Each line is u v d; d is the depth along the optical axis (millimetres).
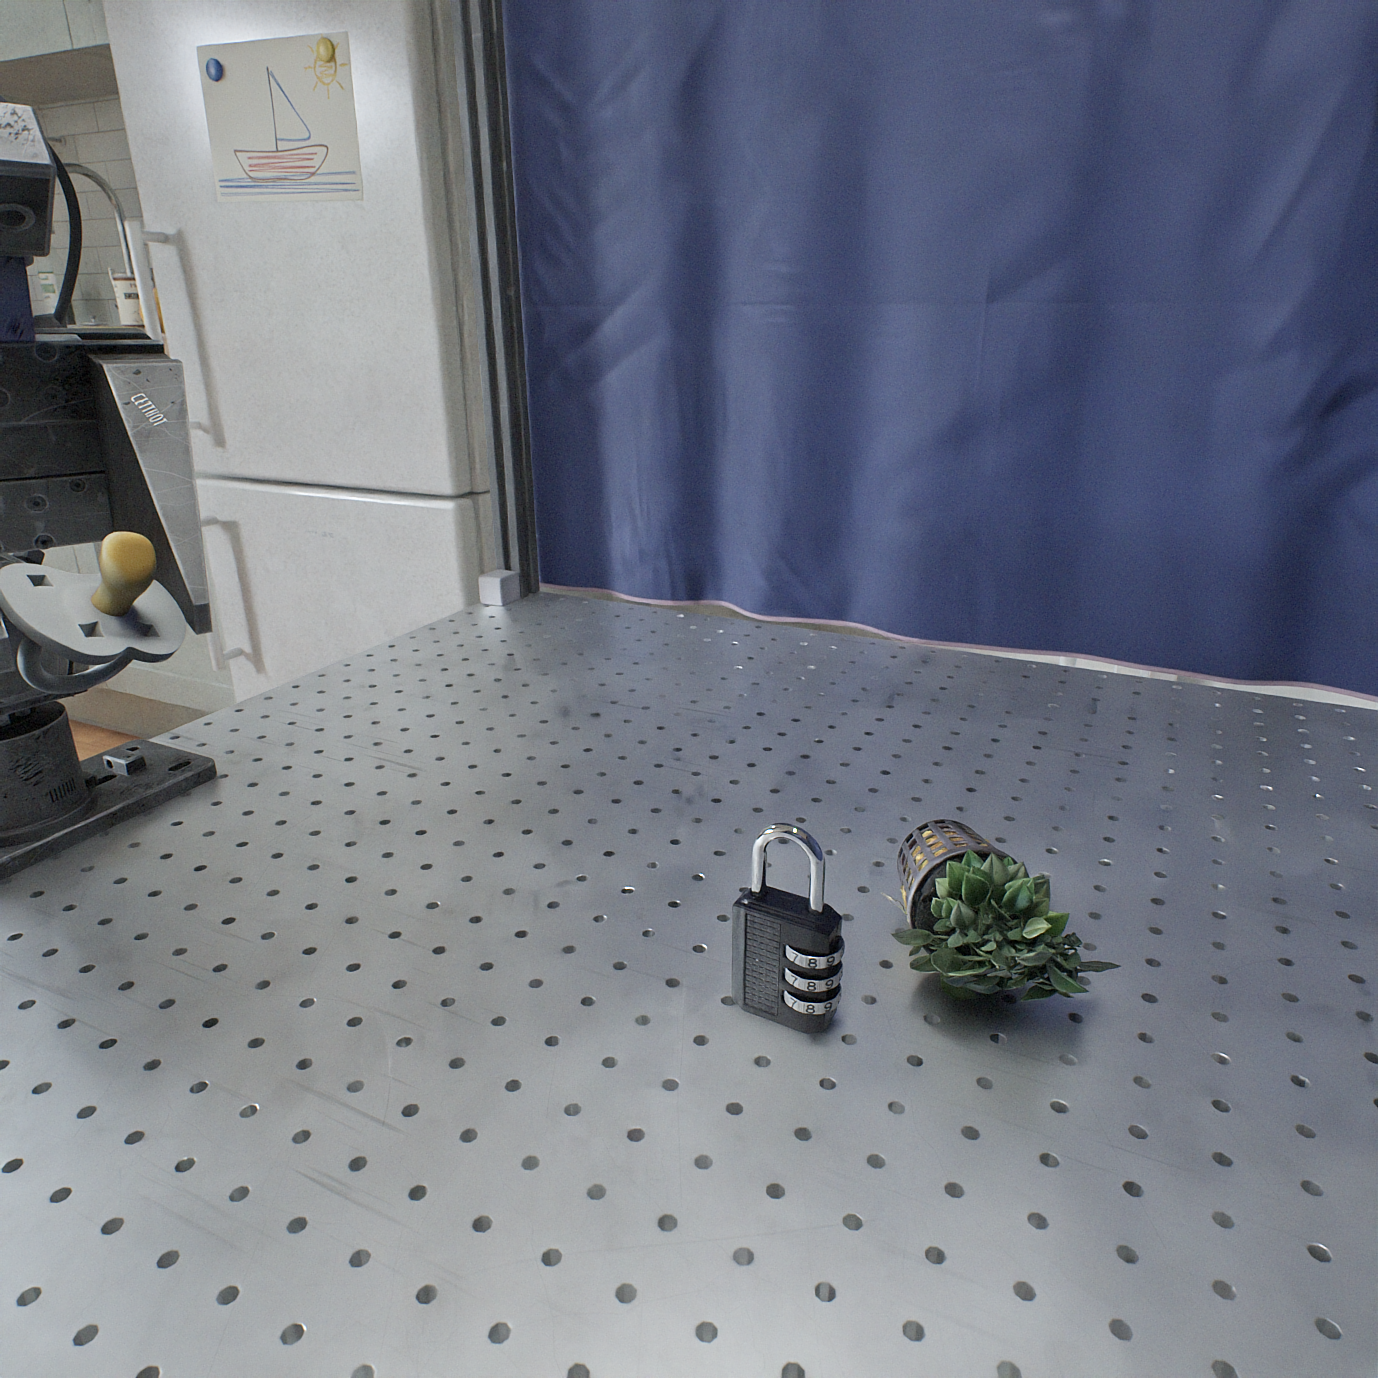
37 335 331
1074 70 635
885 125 709
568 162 819
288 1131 333
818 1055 365
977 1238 294
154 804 549
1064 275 678
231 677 1911
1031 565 754
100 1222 301
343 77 1364
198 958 422
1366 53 571
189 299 1626
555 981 406
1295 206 611
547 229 842
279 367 1592
